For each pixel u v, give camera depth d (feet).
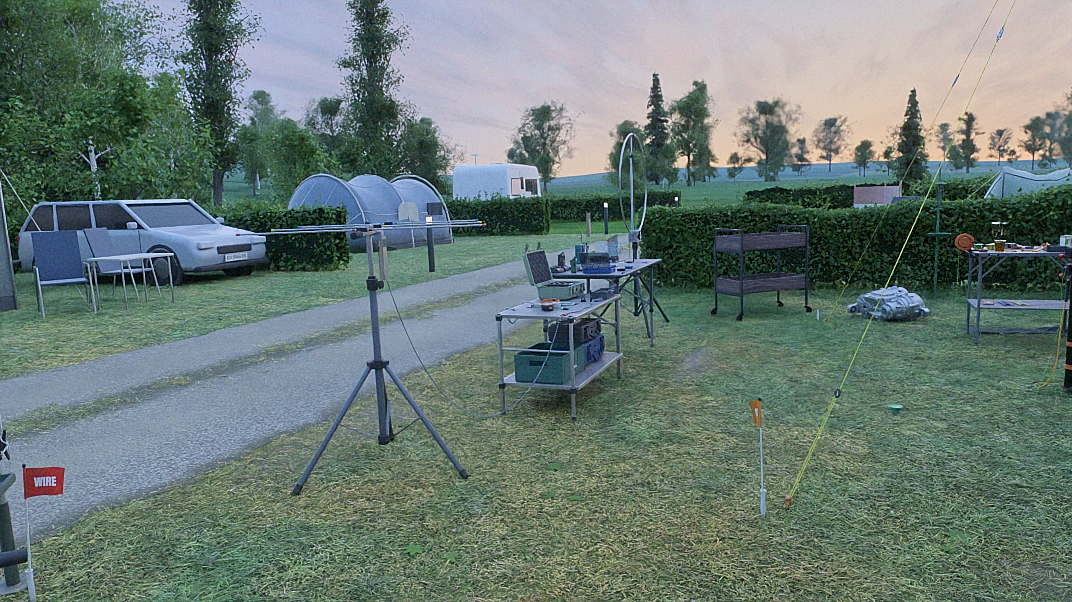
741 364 17.221
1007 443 11.373
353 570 8.295
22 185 52.061
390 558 8.571
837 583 7.686
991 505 9.383
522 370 13.889
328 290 33.581
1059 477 10.175
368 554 8.588
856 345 18.897
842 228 27.654
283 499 10.432
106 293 37.239
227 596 7.801
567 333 15.050
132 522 9.853
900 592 7.430
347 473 11.260
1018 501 9.470
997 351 17.611
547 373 13.693
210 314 28.417
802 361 17.369
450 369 17.873
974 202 26.083
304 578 8.131
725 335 20.707
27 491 7.799
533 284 15.529
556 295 15.342
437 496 10.273
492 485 10.632
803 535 8.732
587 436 12.511
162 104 74.783
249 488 10.887
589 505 9.842
